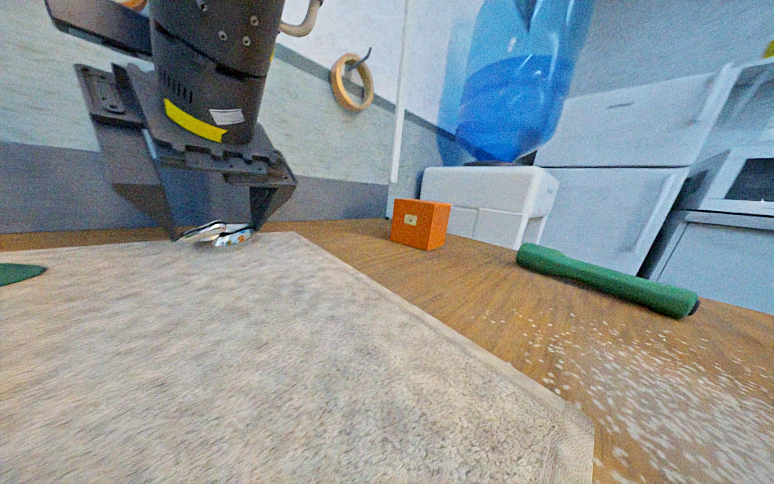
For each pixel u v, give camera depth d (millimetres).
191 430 60
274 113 358
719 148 1038
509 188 456
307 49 365
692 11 1042
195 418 63
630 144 879
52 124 223
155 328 97
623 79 1232
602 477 62
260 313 115
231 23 103
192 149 138
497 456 61
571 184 1034
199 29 102
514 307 156
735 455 71
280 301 128
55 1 124
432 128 658
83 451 54
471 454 61
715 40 1008
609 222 955
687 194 1032
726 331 152
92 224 230
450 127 724
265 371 81
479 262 255
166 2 96
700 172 984
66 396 66
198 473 52
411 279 187
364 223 438
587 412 81
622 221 925
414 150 629
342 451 59
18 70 203
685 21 1060
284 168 202
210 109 130
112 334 91
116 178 119
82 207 222
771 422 85
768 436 79
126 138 134
